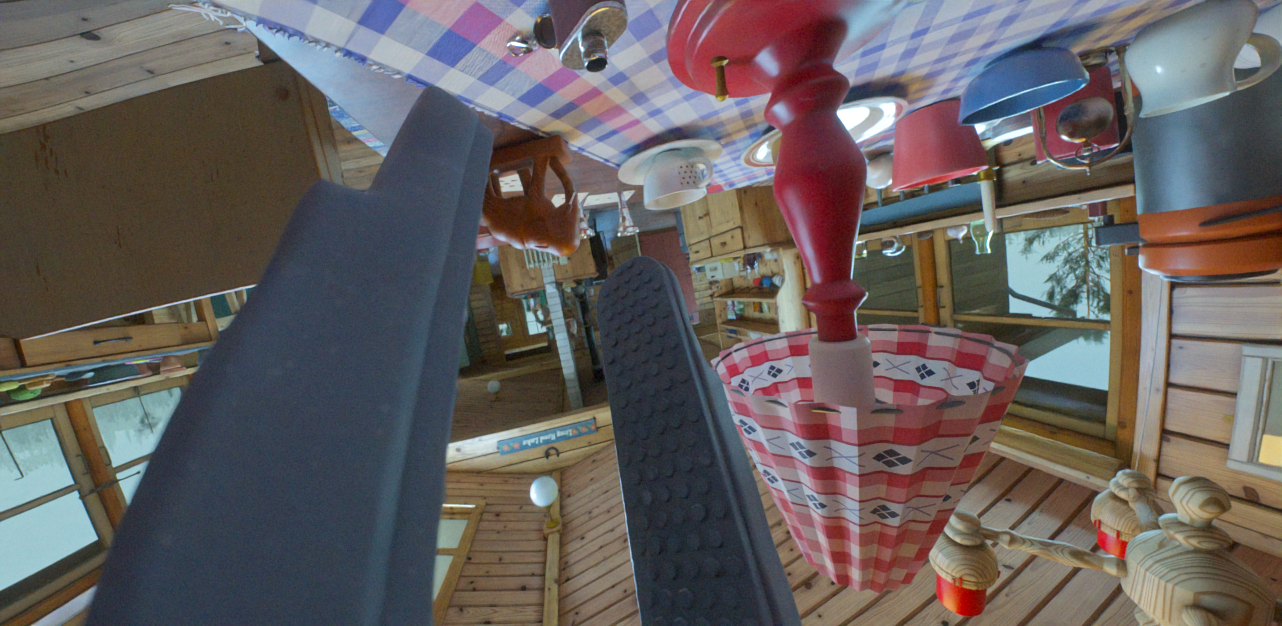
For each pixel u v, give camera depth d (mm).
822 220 189
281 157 259
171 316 1600
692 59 200
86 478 1120
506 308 9064
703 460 57
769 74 195
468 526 1931
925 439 138
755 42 181
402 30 158
